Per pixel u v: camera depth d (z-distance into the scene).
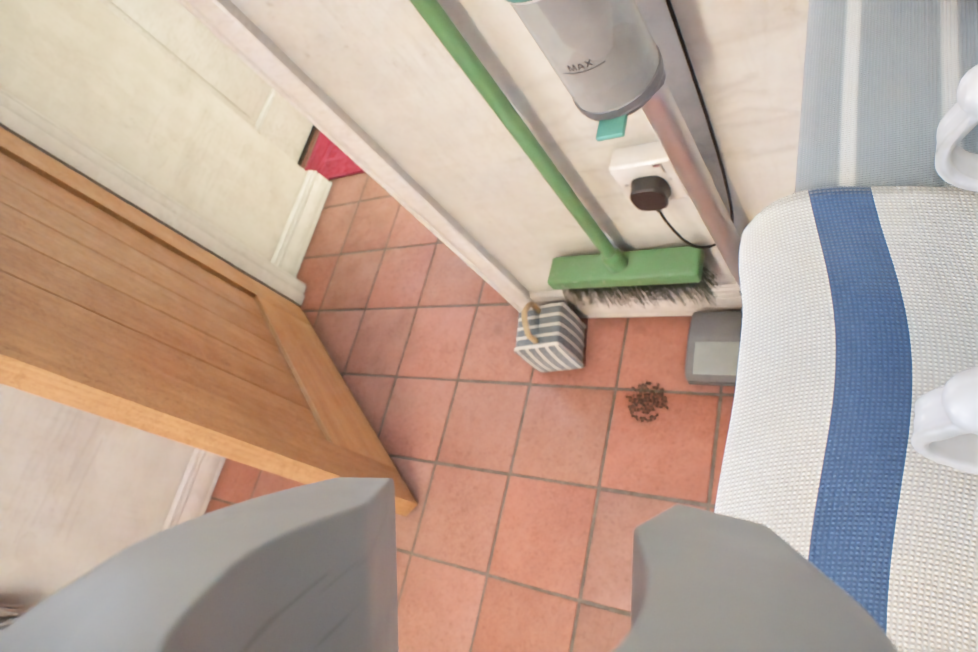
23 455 1.459
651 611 0.062
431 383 1.529
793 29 0.627
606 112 0.575
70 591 0.066
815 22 0.294
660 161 0.805
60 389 0.828
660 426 1.163
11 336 0.807
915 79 0.253
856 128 0.258
